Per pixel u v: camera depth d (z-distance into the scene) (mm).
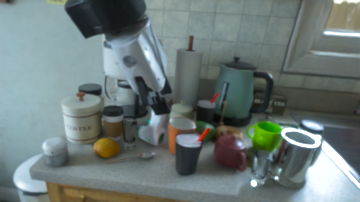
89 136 704
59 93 1196
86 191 658
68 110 659
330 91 994
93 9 285
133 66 343
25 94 1226
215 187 564
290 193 555
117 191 586
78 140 701
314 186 581
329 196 550
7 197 1617
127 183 568
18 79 1191
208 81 1044
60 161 605
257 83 1031
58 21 1029
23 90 1217
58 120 1274
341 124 920
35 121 1299
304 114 991
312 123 673
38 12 1022
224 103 789
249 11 905
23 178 993
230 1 899
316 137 571
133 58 338
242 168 589
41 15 1027
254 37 946
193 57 870
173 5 933
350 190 572
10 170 1508
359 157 940
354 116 1009
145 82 358
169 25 970
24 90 1216
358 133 901
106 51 717
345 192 565
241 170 595
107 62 731
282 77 1004
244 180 591
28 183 970
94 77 1130
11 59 1144
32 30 1063
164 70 397
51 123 1290
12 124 1331
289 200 534
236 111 843
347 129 900
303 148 528
